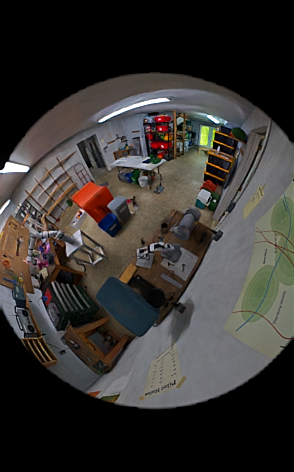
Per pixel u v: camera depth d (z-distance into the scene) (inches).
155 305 14.85
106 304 12.56
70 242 45.16
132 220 89.20
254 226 10.53
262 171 9.15
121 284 14.60
